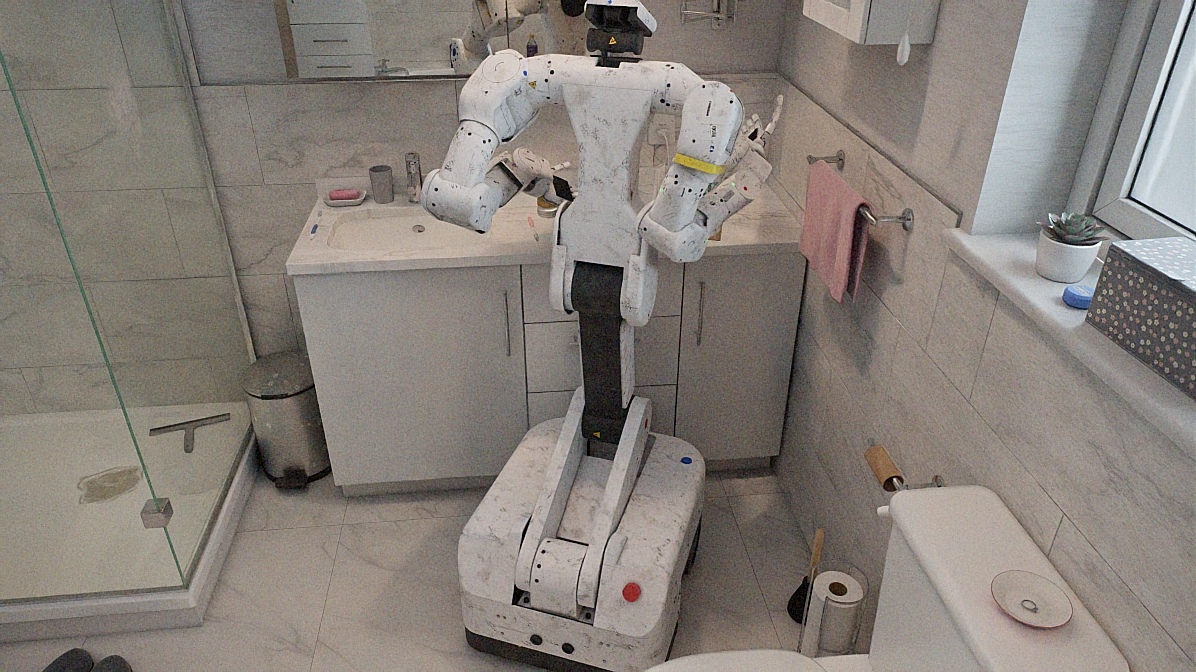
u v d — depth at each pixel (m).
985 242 1.503
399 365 2.360
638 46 1.679
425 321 2.299
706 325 2.405
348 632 2.196
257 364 2.624
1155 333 1.125
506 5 2.242
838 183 1.888
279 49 2.359
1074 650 1.165
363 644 2.163
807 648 2.004
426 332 2.316
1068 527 1.281
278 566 2.397
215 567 2.341
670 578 1.884
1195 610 1.044
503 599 1.969
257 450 2.764
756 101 2.576
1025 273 1.393
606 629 1.903
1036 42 1.362
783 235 2.317
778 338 2.455
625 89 1.685
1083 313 1.273
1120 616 1.178
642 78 1.672
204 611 2.246
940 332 1.637
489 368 2.398
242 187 2.535
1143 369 1.136
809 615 1.973
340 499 2.644
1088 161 1.454
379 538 2.495
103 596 2.135
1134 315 1.158
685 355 2.449
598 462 2.180
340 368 2.344
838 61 2.090
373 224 2.510
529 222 2.364
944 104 1.596
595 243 1.832
